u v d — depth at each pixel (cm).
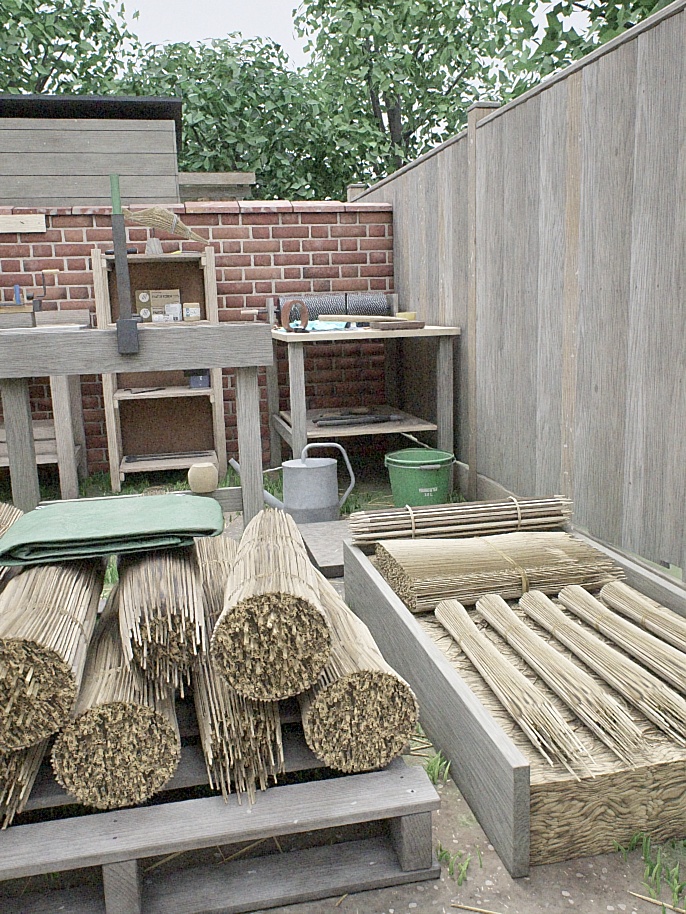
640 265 226.1
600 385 251.8
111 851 118.5
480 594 202.8
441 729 162.8
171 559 153.6
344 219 462.8
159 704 131.1
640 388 230.7
